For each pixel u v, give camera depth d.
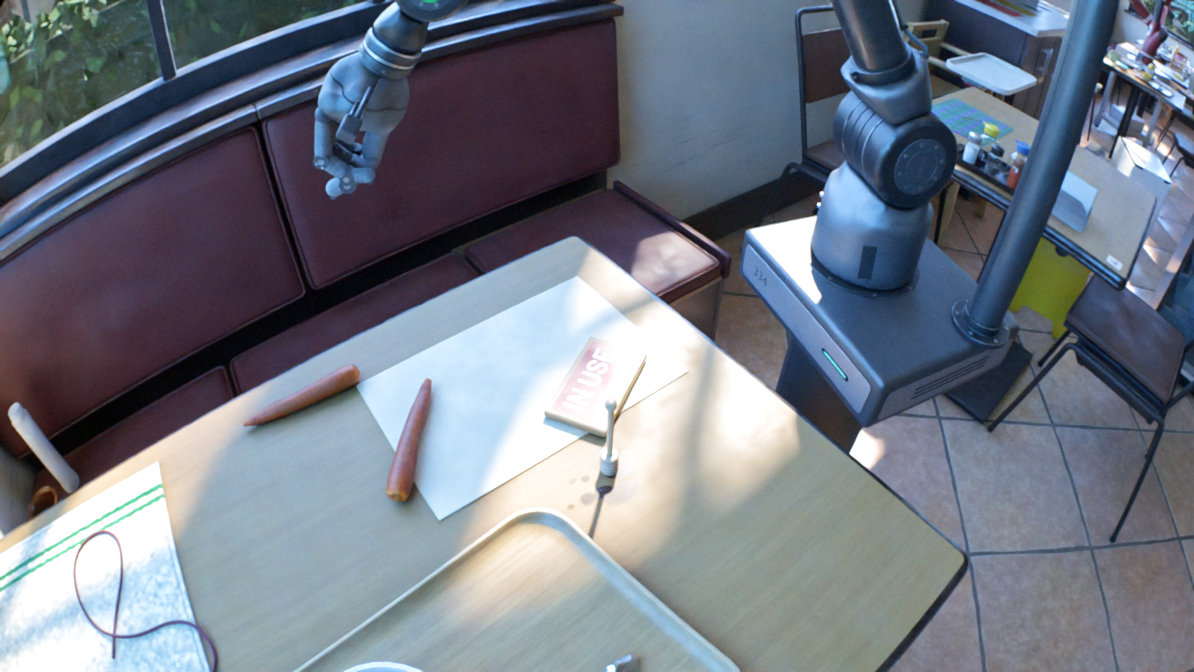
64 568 0.495
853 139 0.695
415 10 0.475
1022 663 1.119
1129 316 1.311
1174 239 2.632
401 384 0.753
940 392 0.748
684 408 0.745
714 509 0.647
